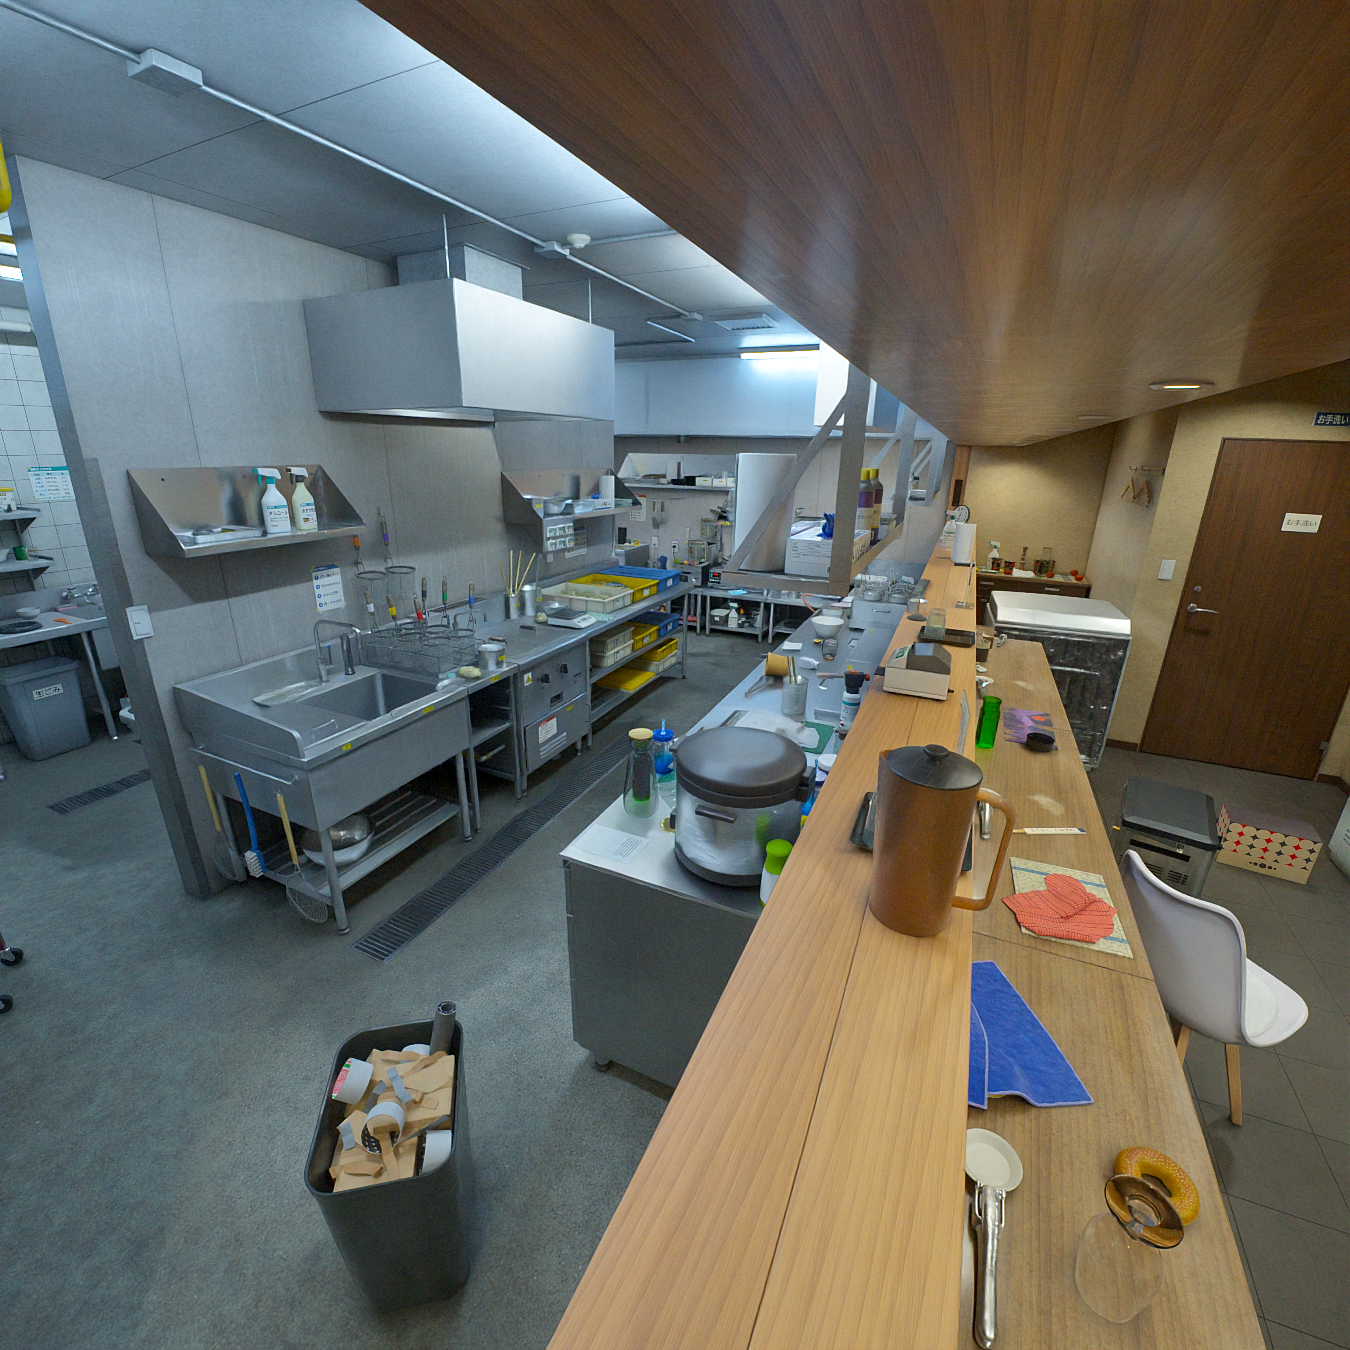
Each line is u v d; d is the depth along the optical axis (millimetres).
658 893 1589
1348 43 170
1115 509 4806
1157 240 345
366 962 2345
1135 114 218
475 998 2203
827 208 321
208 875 2646
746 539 1256
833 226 346
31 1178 1574
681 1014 1683
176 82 1377
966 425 2378
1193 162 251
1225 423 3485
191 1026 2049
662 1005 1704
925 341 686
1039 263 397
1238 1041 1531
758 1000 731
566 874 1713
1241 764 3926
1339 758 3698
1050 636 3738
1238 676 3802
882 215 328
